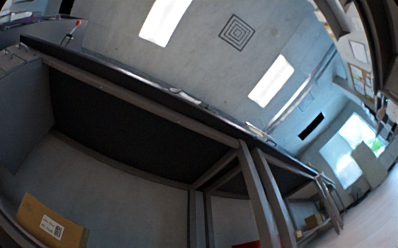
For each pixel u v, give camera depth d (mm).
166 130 648
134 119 597
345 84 1812
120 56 1909
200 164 837
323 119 3009
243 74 2268
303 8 1293
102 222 517
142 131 646
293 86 2392
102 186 683
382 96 494
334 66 1947
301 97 2133
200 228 837
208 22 1681
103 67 422
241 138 704
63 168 558
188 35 1813
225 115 2609
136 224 637
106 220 543
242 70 2219
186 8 1510
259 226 356
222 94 2525
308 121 3040
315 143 3567
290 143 3576
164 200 882
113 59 1920
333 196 2234
